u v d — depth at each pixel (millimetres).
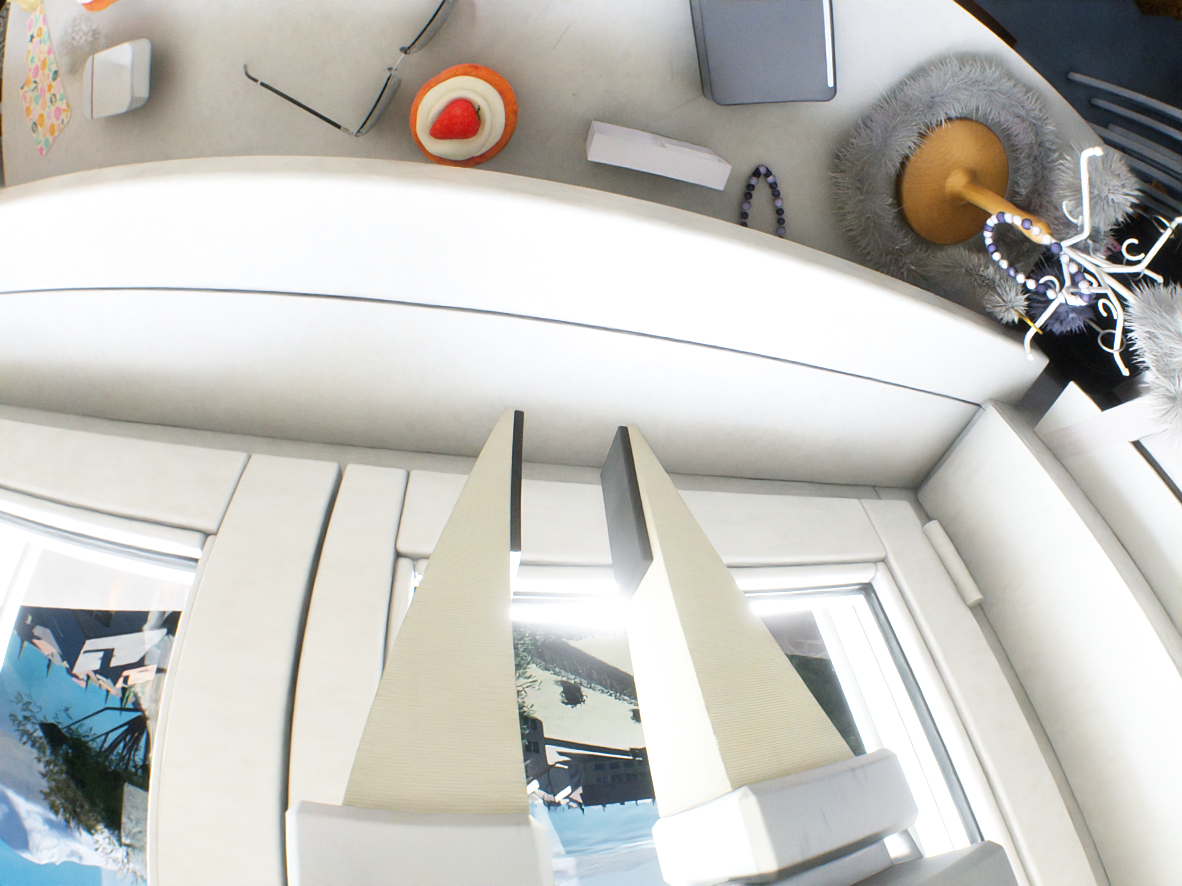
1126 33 968
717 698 59
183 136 190
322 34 199
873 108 358
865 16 295
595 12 261
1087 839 228
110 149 149
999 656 347
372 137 274
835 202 420
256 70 192
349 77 233
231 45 165
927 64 331
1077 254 303
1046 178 396
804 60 271
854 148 384
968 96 335
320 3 181
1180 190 948
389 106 262
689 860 53
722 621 70
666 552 76
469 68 234
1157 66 1057
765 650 68
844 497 428
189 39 138
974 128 371
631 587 82
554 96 300
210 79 174
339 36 207
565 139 327
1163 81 1104
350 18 201
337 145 266
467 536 63
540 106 303
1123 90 935
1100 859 214
